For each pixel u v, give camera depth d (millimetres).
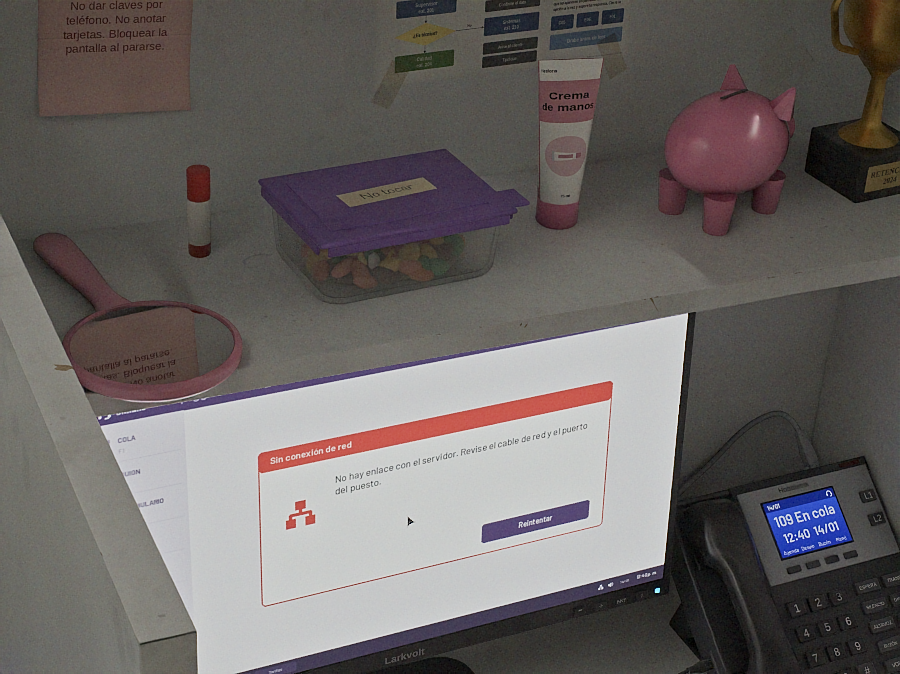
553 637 1629
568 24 1375
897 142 1412
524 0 1349
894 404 1581
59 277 1231
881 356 1588
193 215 1249
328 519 1341
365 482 1342
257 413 1274
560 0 1362
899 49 1349
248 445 1283
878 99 1397
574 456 1420
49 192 1269
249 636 1356
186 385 1099
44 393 648
